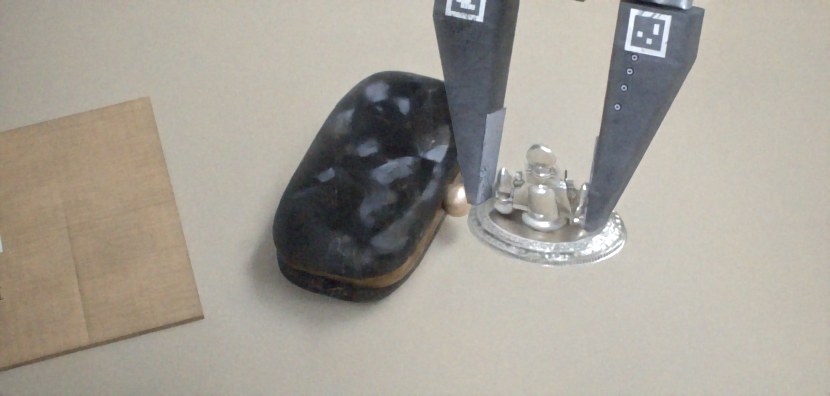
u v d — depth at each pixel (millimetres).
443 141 1219
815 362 1138
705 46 1330
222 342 1180
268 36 1369
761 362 1141
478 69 827
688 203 1231
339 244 1164
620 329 1165
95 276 1219
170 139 1305
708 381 1134
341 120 1237
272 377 1159
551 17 1362
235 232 1242
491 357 1157
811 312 1164
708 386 1131
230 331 1185
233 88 1335
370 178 1200
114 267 1223
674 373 1139
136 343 1184
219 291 1208
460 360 1157
